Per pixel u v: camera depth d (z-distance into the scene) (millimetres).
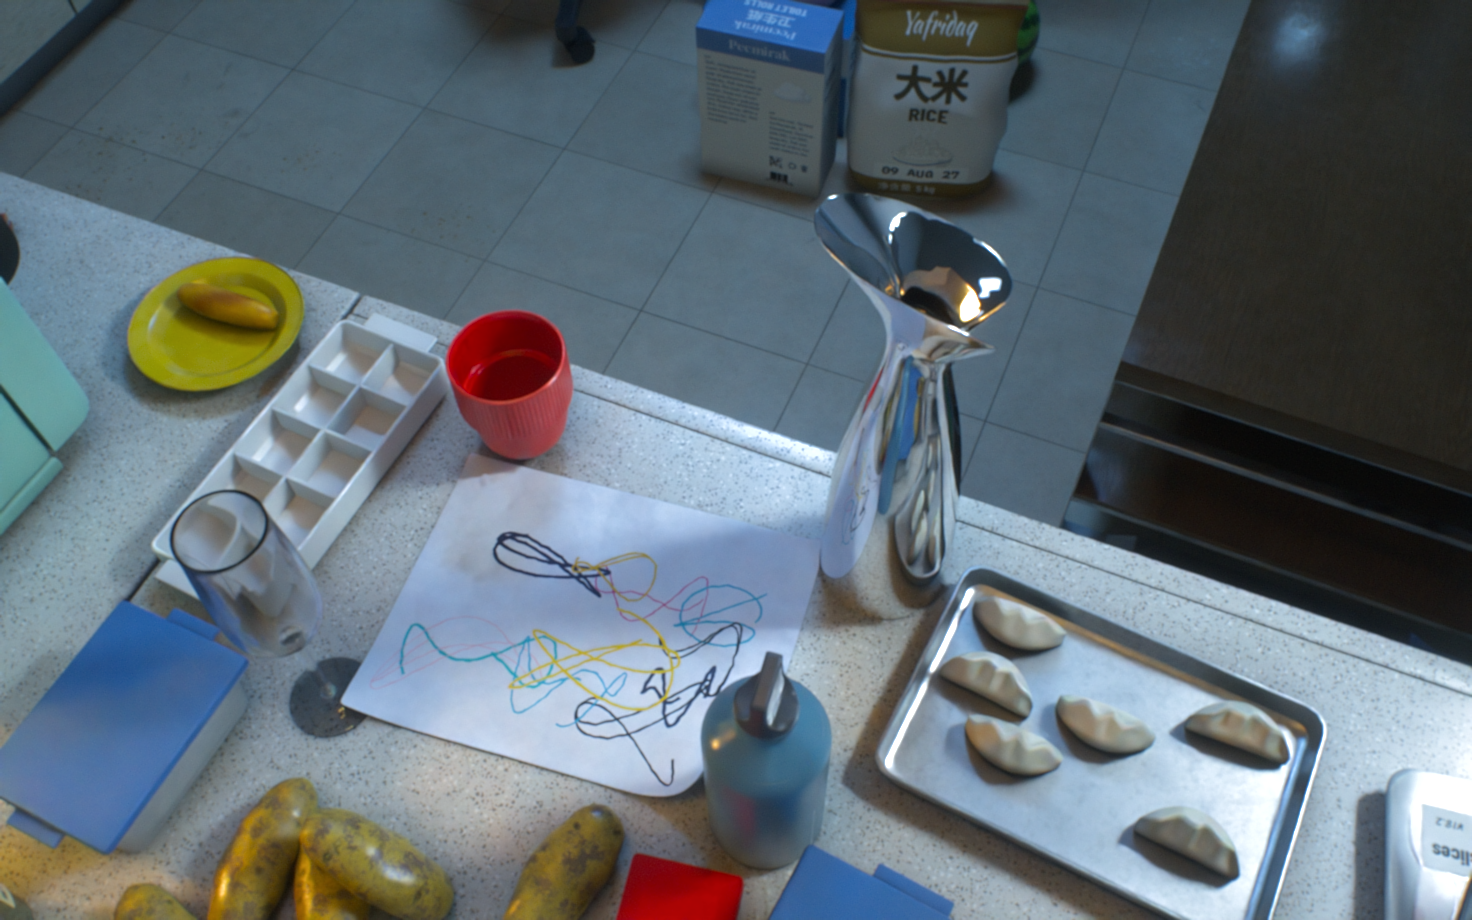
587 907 780
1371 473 1733
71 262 1085
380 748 839
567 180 2308
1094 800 806
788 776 678
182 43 2545
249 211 2283
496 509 938
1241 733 806
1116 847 790
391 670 868
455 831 808
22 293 1067
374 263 2207
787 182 2263
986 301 687
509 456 938
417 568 912
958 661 838
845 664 865
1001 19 1991
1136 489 1727
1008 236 2209
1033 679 852
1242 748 811
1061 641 858
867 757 828
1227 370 1481
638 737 839
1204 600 885
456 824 810
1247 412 1471
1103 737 808
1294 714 826
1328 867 783
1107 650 863
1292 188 1639
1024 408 2007
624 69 2472
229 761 837
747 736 666
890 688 854
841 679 859
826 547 863
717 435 971
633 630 881
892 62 2043
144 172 2344
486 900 784
